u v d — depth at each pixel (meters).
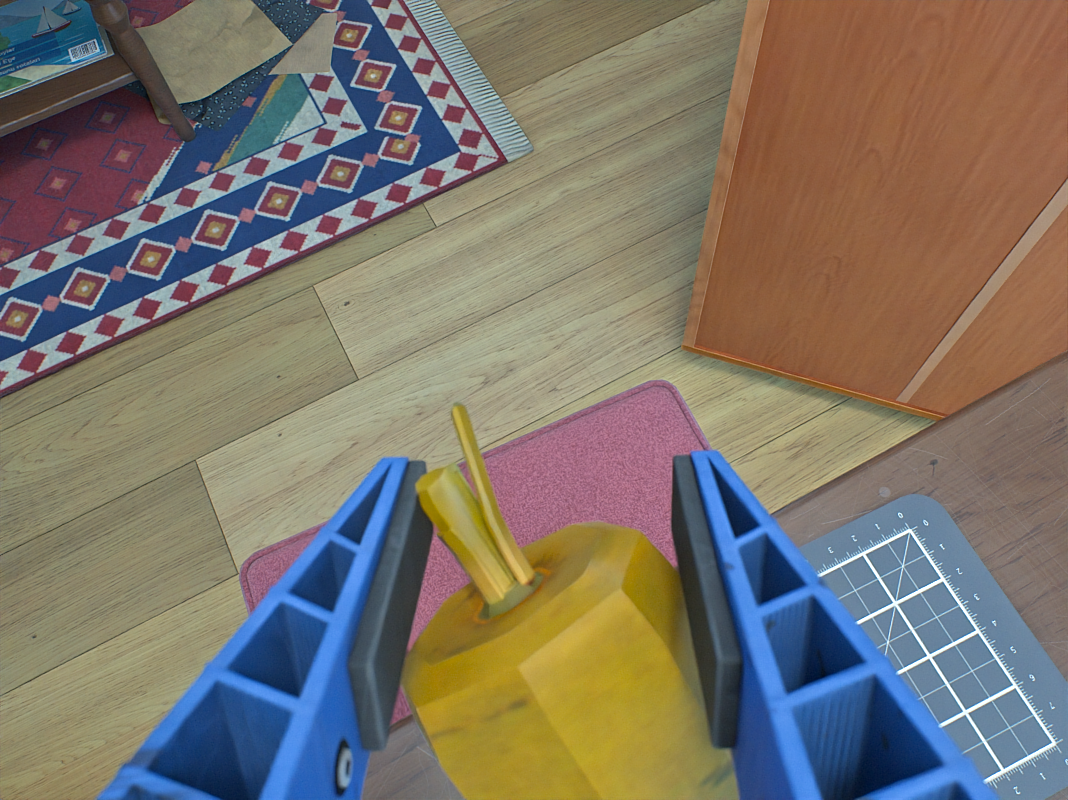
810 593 0.072
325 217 1.433
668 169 1.438
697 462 0.095
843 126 0.773
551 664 0.079
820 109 0.765
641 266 1.364
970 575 0.396
